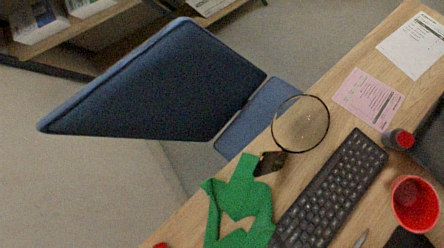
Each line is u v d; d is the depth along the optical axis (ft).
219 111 2.302
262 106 2.643
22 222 1.873
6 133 2.289
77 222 2.155
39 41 3.070
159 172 3.402
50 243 1.901
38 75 3.128
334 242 1.264
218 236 1.278
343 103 1.712
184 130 2.010
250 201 1.375
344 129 1.612
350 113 1.676
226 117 2.452
